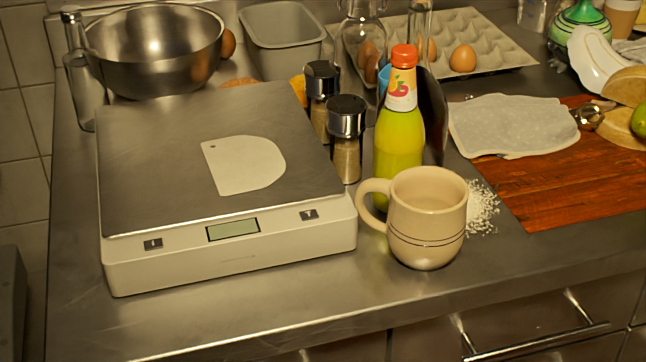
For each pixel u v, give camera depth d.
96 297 0.763
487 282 0.776
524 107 1.005
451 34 1.238
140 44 1.188
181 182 0.832
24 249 1.426
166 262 0.746
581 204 0.883
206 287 0.774
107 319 0.737
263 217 0.786
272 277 0.786
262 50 1.098
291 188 0.820
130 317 0.739
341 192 0.813
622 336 0.976
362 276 0.785
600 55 1.078
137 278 0.747
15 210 1.368
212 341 0.712
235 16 1.240
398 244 0.769
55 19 1.155
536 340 0.851
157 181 0.834
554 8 1.220
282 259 0.790
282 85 1.021
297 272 0.792
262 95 0.998
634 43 1.217
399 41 1.215
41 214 1.390
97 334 0.721
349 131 0.867
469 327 0.863
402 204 0.738
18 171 1.322
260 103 0.980
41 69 1.222
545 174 0.936
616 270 0.830
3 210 1.361
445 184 0.793
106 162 0.867
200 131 0.923
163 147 0.893
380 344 0.832
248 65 1.202
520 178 0.929
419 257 0.763
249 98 0.991
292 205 0.799
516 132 0.985
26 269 1.456
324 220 0.780
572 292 0.882
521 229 0.847
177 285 0.777
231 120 0.944
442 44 1.236
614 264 0.822
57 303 0.756
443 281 0.778
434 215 0.728
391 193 0.754
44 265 1.463
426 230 0.741
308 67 0.950
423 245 0.752
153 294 0.766
